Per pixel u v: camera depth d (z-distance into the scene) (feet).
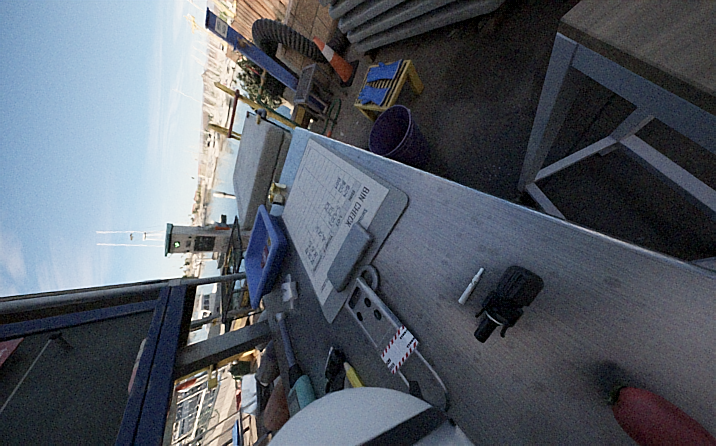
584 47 0.589
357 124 5.479
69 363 0.836
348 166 0.783
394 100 3.513
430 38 3.883
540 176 2.044
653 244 1.723
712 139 0.448
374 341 0.548
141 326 1.065
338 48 6.101
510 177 2.588
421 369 0.467
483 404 0.367
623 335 0.260
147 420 0.675
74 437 0.690
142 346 0.915
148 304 1.163
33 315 1.496
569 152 2.204
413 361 0.485
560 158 2.243
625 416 0.221
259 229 1.505
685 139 1.667
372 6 3.508
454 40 3.469
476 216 0.415
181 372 1.058
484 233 0.400
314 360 0.831
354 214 0.714
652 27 0.465
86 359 0.868
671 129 1.723
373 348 0.589
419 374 0.469
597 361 0.273
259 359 9.454
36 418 0.690
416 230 0.524
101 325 0.994
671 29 0.444
